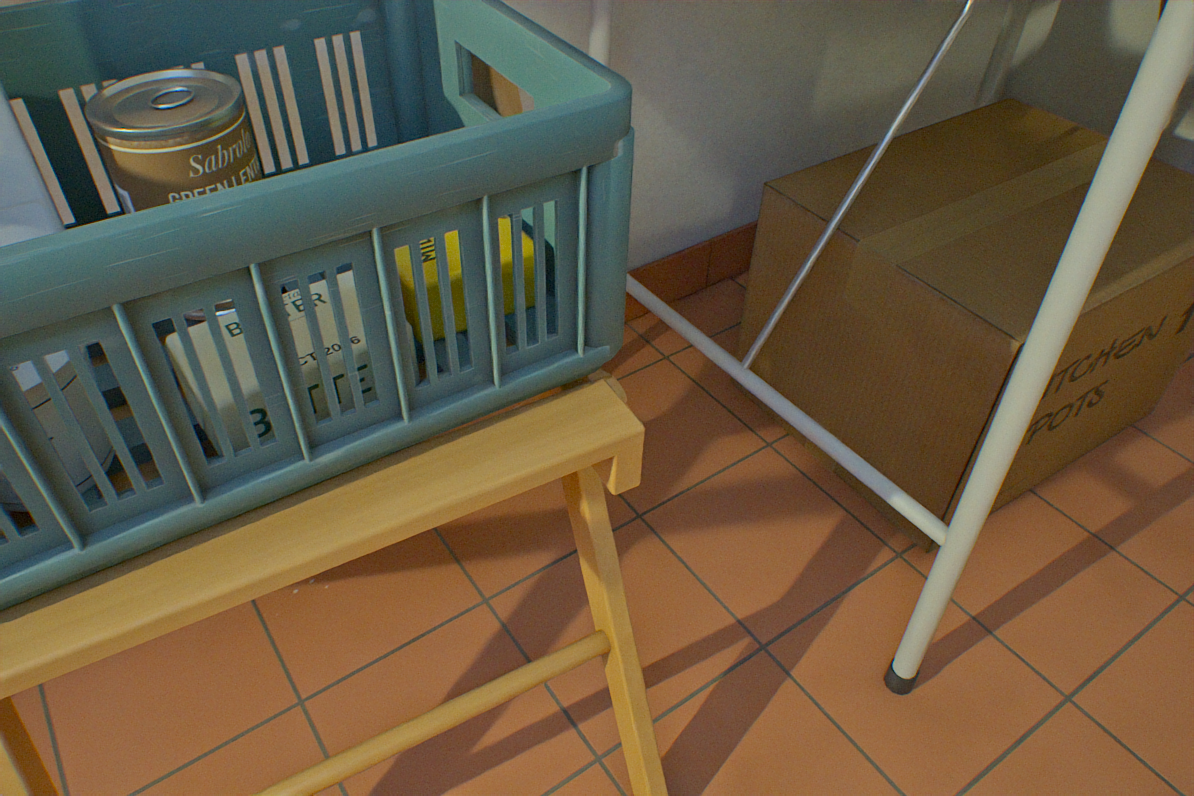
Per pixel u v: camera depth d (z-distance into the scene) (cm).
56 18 43.6
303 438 36.6
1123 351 89.5
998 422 60.0
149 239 28.3
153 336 31.1
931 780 75.4
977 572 91.6
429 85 53.4
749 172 121.4
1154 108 44.6
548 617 87.6
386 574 91.5
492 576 91.3
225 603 36.0
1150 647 85.0
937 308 80.1
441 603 88.9
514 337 46.7
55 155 47.2
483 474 40.3
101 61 45.8
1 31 42.8
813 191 92.8
